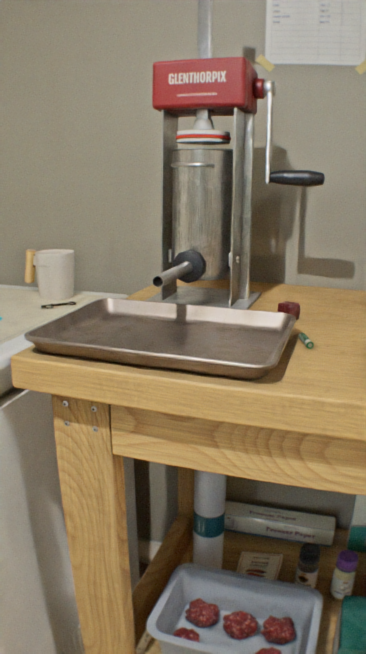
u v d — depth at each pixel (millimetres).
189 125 1096
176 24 1041
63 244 1270
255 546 1157
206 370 568
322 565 1084
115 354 597
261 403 539
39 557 824
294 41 978
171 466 1345
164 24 1048
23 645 775
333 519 1170
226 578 935
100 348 591
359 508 1094
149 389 576
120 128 1145
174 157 838
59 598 898
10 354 729
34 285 1330
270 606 915
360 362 624
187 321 791
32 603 804
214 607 924
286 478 586
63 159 1210
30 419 780
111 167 1177
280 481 590
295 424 533
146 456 639
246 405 544
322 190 1047
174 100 799
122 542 716
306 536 1154
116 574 717
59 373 610
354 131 994
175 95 796
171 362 577
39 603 827
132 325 770
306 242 1087
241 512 1205
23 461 767
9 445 729
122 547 717
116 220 1209
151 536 1436
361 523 1102
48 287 1050
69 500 703
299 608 896
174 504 1377
